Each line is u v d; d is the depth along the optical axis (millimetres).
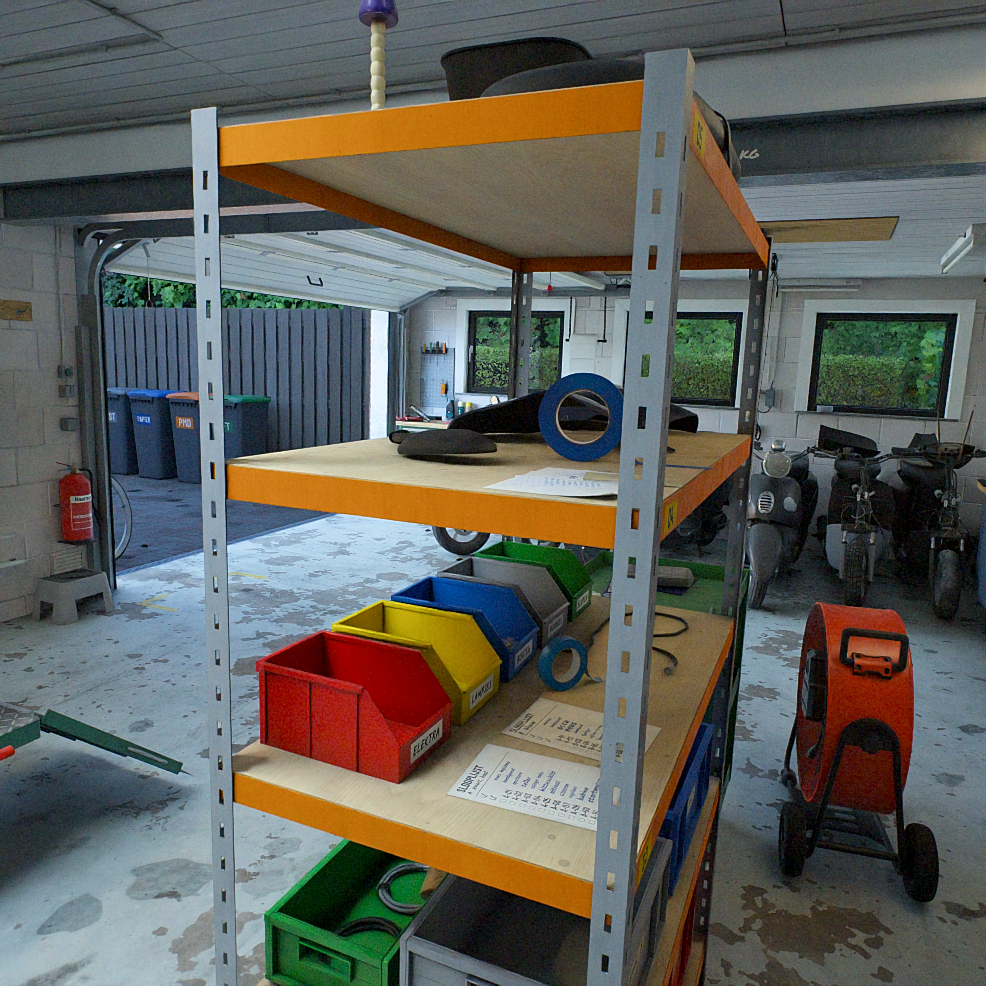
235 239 4700
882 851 2270
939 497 5055
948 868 2390
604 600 1863
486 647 1324
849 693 2261
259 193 3356
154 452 8987
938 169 2331
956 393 6037
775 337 6532
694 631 1665
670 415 1614
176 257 4728
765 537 4777
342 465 994
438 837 920
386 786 1020
